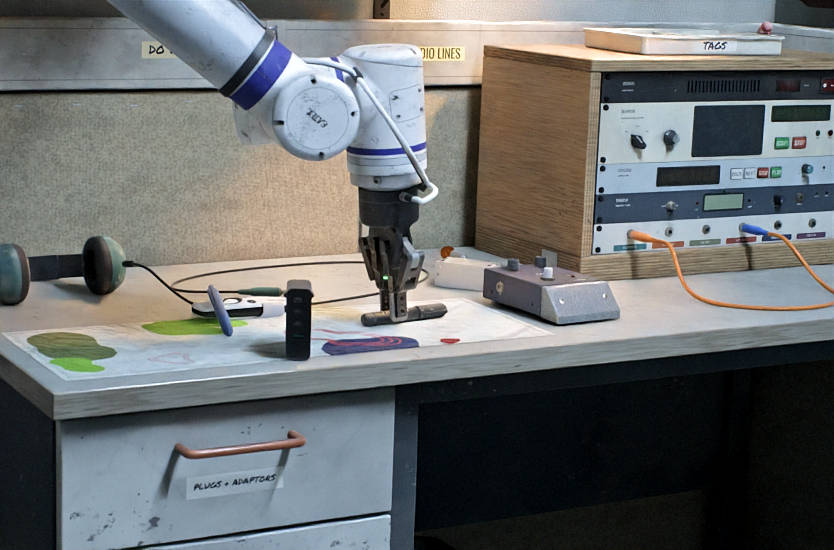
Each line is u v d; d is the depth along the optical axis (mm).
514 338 2227
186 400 1972
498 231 2788
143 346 2109
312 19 2701
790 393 3132
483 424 2910
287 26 2655
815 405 3077
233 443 2034
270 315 2285
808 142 2776
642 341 2268
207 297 2409
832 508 3056
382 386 2093
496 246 2795
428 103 2808
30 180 2518
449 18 2844
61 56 2496
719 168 2700
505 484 2955
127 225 2601
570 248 2614
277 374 2021
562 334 2263
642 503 3176
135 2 1957
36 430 1994
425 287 2531
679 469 3132
